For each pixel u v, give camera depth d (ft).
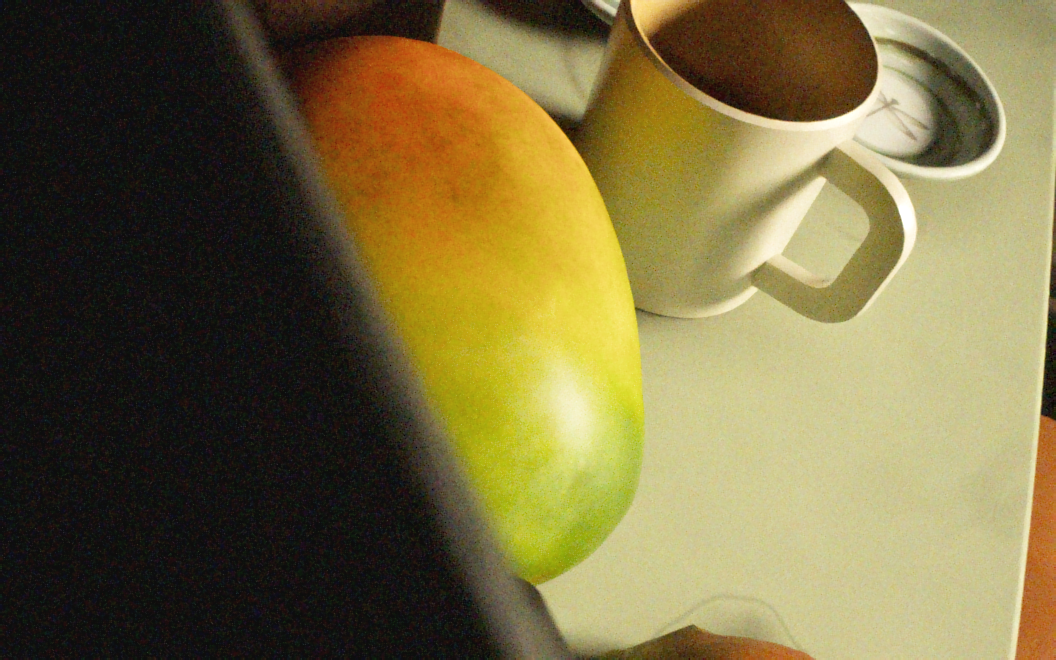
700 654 1.052
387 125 1.001
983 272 1.605
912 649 1.277
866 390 1.455
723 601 1.266
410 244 0.957
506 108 1.074
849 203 1.621
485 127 1.038
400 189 0.973
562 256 1.011
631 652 1.098
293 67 1.050
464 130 1.024
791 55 1.411
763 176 1.256
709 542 1.301
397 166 0.982
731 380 1.422
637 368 1.079
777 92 1.449
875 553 1.334
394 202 0.968
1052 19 1.973
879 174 1.239
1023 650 2.421
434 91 1.043
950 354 1.514
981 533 1.376
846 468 1.388
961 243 1.626
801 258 1.549
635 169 1.305
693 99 1.201
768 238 1.358
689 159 1.255
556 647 0.205
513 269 0.977
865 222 1.608
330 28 1.371
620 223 1.366
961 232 1.638
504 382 0.954
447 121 1.023
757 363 1.443
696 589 1.267
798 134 1.210
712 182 1.267
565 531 1.009
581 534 1.025
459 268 0.960
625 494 1.052
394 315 0.943
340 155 0.981
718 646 1.068
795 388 1.435
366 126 0.997
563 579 1.244
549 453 0.973
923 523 1.368
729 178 1.259
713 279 1.393
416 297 0.947
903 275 1.570
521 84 1.616
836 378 1.455
